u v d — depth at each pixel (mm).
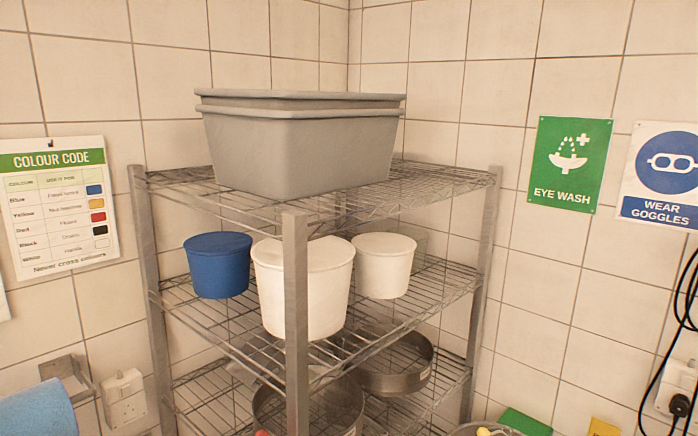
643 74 975
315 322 895
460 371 1483
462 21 1227
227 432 1490
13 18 839
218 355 1388
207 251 1031
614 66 1008
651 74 965
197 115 1161
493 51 1186
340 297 915
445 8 1252
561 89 1093
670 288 1025
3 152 863
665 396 1039
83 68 944
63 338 1032
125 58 1001
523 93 1156
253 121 796
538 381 1298
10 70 853
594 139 1064
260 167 825
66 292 1015
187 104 1134
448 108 1311
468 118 1275
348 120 879
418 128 1396
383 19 1399
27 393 868
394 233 1202
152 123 1078
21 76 867
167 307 1218
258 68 1269
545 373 1279
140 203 1065
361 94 873
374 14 1418
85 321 1061
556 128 1116
